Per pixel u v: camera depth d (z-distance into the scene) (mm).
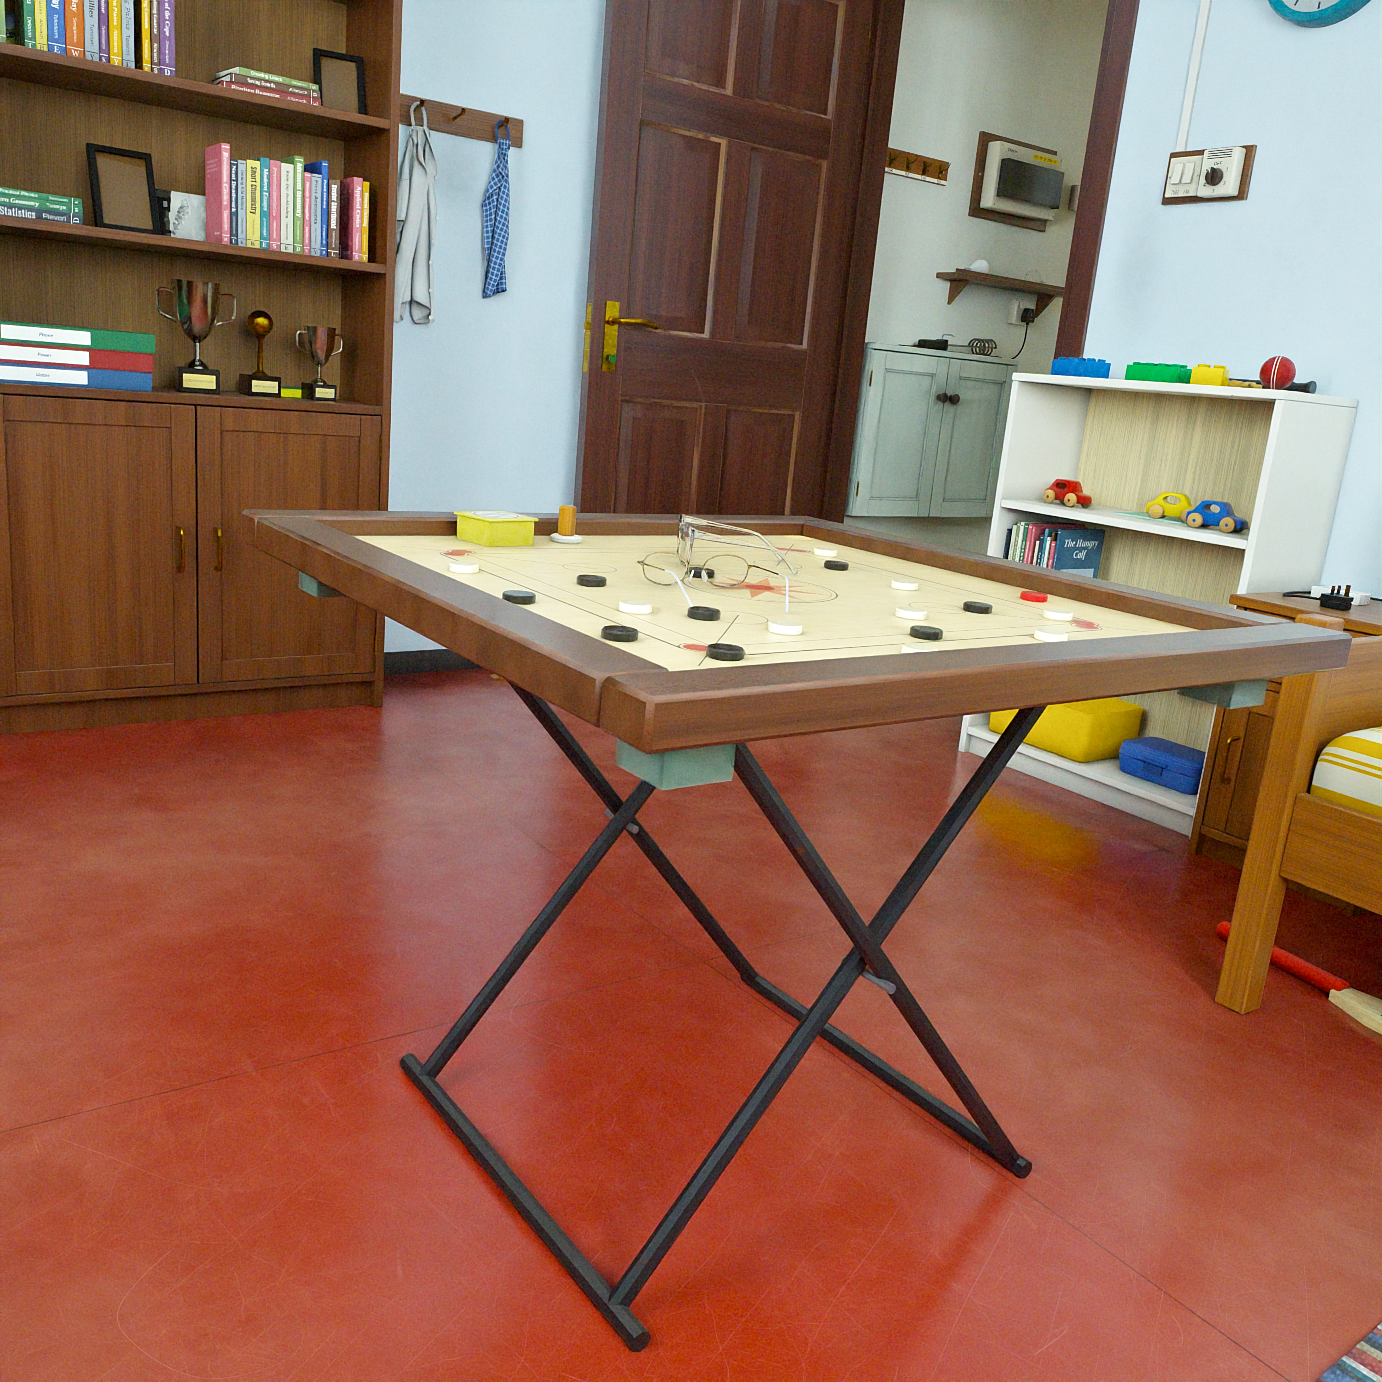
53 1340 1108
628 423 3525
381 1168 1381
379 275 2915
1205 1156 1544
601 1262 1267
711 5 3344
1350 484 2654
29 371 2532
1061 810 2823
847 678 871
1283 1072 1762
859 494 4142
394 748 2832
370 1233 1278
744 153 3513
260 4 2852
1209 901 2366
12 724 2693
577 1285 1232
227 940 1867
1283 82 2708
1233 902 2372
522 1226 1309
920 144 4081
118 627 2748
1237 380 2782
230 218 2701
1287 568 2627
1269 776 1855
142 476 2699
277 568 2918
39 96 2653
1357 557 2653
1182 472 2958
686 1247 1300
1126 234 3047
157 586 2774
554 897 1581
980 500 4491
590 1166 1417
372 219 2924
